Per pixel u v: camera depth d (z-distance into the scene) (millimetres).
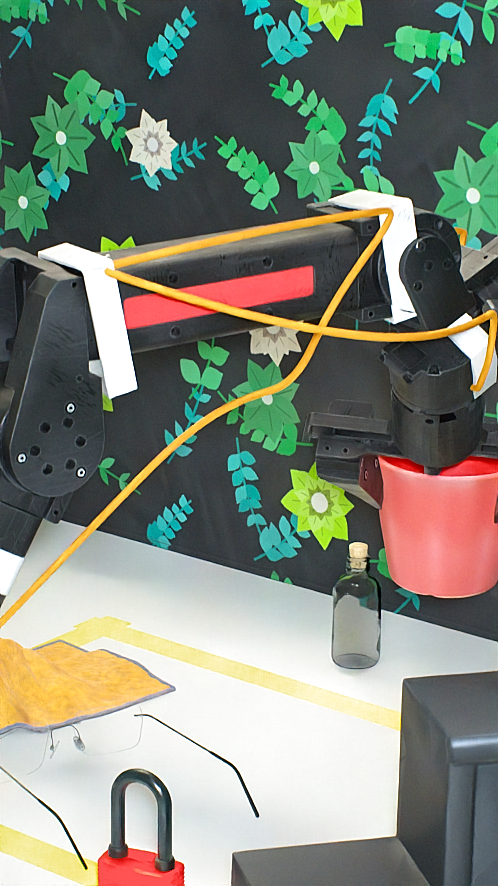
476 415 1338
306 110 1806
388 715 1659
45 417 1129
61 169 1990
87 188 1976
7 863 1422
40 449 1133
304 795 1525
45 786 1533
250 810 1502
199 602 1886
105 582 1930
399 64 1739
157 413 1985
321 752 1594
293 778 1551
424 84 1729
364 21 1750
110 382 1143
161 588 1917
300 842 1457
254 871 1175
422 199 1755
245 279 1194
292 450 1896
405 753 1194
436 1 1705
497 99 1691
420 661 1764
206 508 1974
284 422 1895
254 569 1955
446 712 1146
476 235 1731
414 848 1186
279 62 1812
